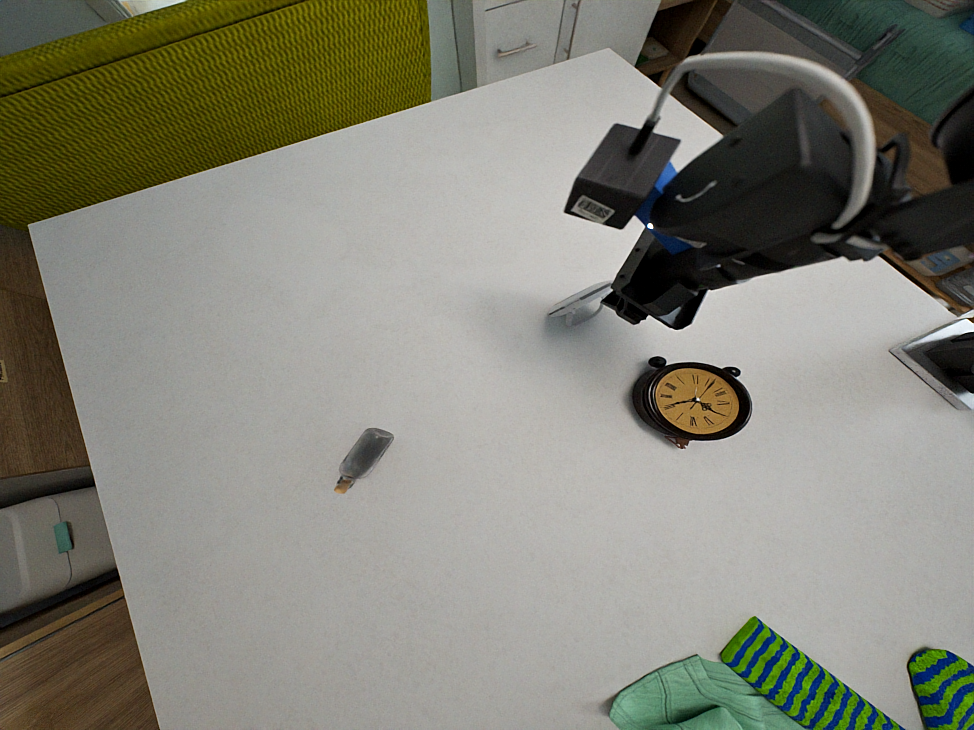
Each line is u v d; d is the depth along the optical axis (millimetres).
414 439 362
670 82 130
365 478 350
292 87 664
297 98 688
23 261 744
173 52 531
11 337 635
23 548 552
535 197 466
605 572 317
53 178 615
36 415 596
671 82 130
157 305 424
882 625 299
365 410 373
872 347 383
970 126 112
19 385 601
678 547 322
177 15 498
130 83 541
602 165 163
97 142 595
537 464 350
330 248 446
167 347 404
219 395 383
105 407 382
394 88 771
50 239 462
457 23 756
